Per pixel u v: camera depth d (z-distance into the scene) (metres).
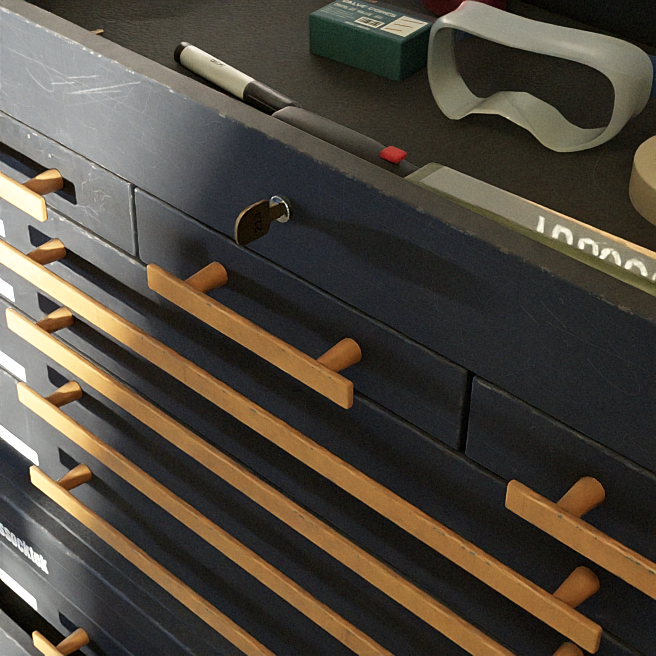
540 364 0.686
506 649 0.757
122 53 0.851
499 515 0.761
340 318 0.788
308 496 0.895
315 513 0.903
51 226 0.988
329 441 0.850
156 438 1.011
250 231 0.768
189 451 0.909
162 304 0.923
